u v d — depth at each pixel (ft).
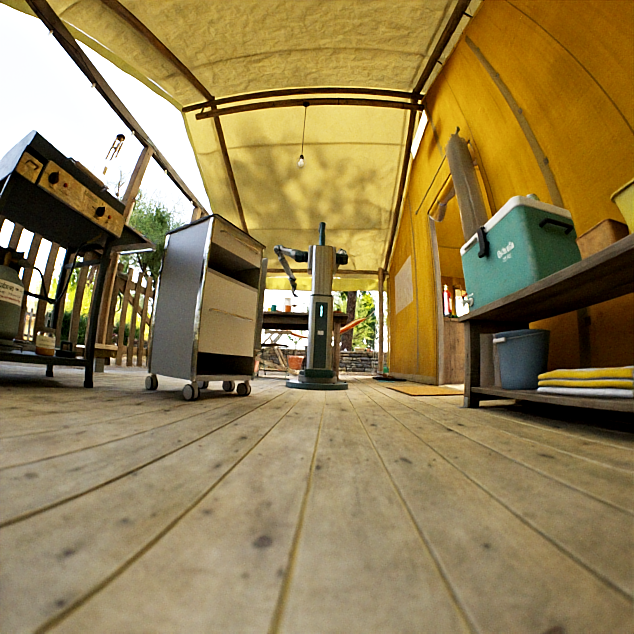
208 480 1.160
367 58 6.462
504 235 2.691
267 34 5.161
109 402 2.512
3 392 1.571
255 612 0.396
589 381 1.489
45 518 0.463
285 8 4.008
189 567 0.523
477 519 0.760
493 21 2.411
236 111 8.795
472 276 3.636
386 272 17.615
